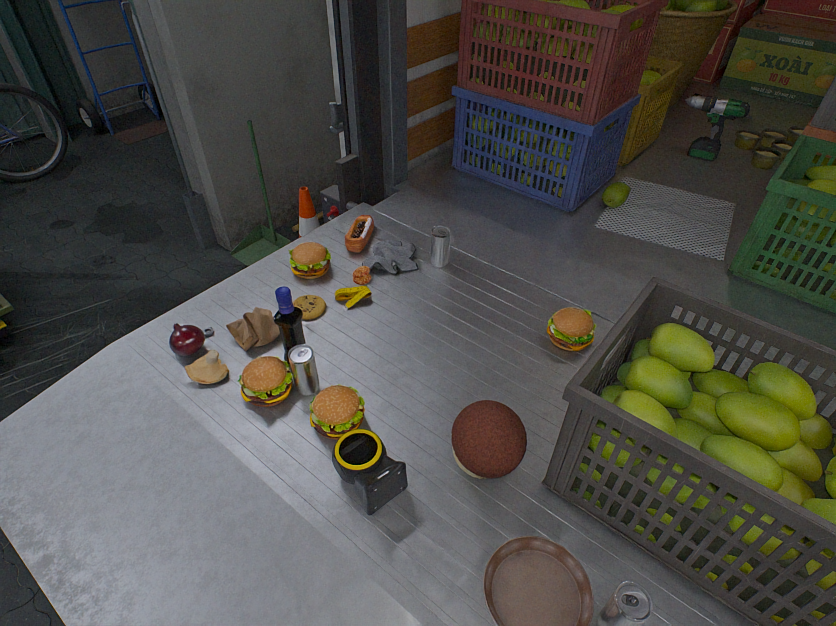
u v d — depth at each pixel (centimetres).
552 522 94.9
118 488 101.2
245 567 89.8
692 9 212.1
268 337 124.8
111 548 93.7
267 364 111.6
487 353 125.8
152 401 114.0
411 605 84.2
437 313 136.0
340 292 137.2
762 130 228.1
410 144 187.3
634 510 86.6
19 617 153.4
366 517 94.8
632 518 90.8
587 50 143.4
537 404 114.7
